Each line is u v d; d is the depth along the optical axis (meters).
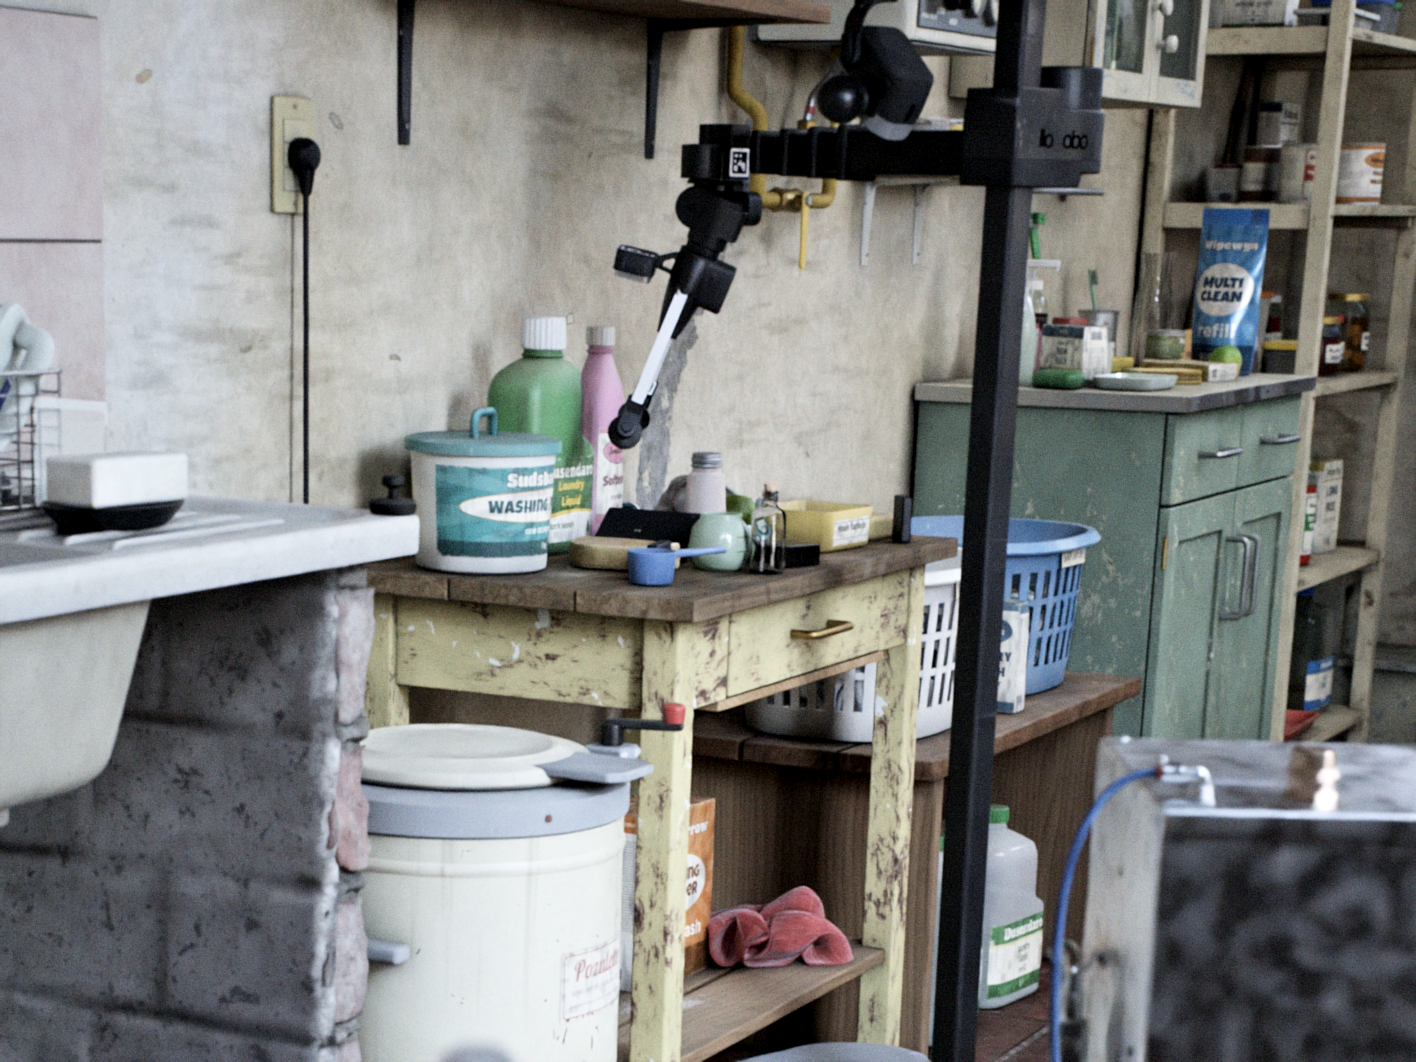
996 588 3.305
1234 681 5.346
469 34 3.578
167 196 3.088
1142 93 5.064
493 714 3.850
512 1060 0.753
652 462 4.162
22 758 2.300
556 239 3.833
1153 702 4.903
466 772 2.941
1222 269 5.364
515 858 2.932
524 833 2.924
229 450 3.244
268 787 2.709
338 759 2.677
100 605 2.273
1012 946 4.565
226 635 2.695
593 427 3.728
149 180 3.058
